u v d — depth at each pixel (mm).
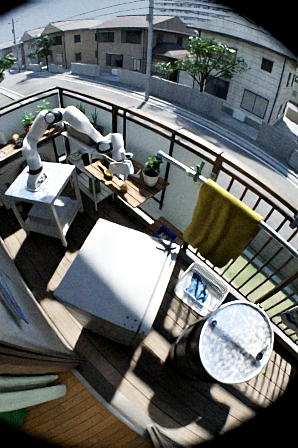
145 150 1601
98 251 1033
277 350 1276
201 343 838
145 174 1448
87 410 1088
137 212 2184
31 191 1583
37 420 968
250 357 766
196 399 1123
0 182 1941
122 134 1701
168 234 1644
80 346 1446
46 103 1930
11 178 2017
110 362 1370
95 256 1015
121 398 1165
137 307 858
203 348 837
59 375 1272
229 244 902
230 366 755
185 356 985
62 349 1094
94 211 2321
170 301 1697
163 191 1643
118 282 932
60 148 2633
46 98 2022
